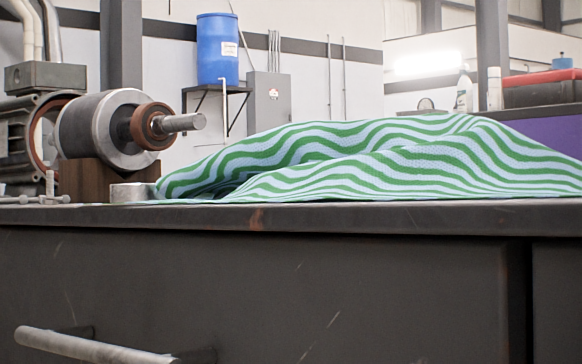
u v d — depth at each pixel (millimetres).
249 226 414
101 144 880
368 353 408
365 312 410
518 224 309
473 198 378
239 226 420
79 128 900
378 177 434
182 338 513
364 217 362
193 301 505
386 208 354
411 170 442
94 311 585
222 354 486
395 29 20731
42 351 636
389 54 14718
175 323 518
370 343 407
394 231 351
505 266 358
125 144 910
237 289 477
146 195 634
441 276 379
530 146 463
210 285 494
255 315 466
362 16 11177
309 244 437
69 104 939
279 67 10171
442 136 461
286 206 397
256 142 536
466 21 22551
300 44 10438
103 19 8706
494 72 4792
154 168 935
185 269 511
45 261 633
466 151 455
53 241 624
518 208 310
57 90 1303
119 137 904
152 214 472
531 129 4490
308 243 438
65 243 612
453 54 13683
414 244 390
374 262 406
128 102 903
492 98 4792
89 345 506
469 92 4943
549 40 14048
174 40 9276
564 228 296
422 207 341
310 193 434
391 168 440
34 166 1246
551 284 340
